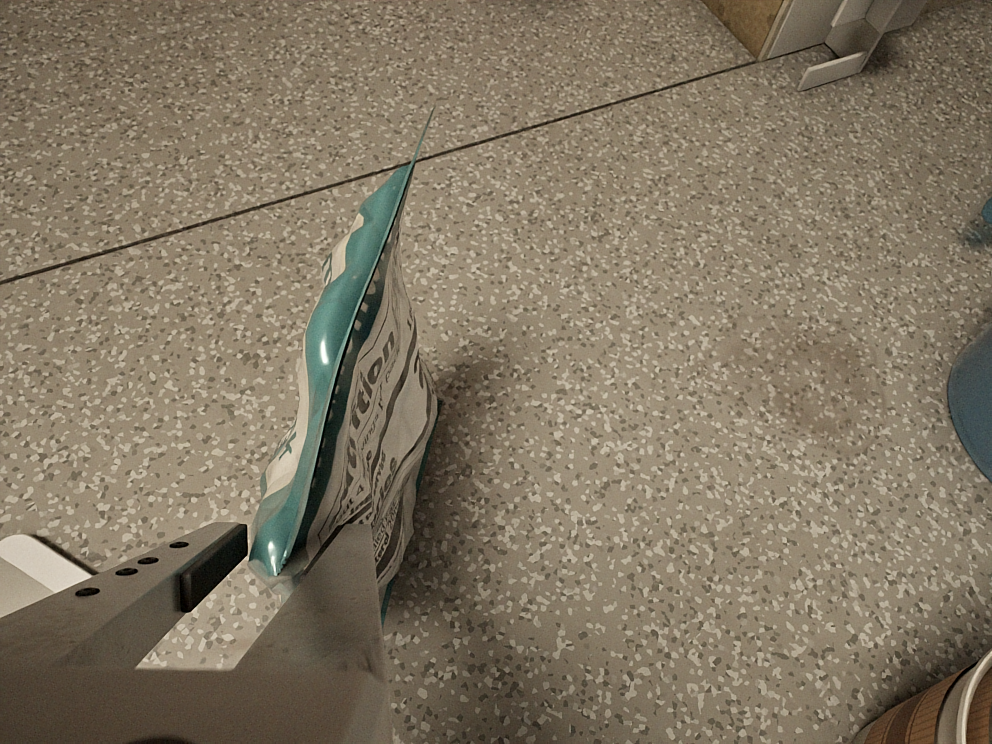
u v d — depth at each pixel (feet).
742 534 1.083
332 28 1.515
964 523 1.129
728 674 0.986
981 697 0.703
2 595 0.914
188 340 1.139
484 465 1.092
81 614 0.392
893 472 1.159
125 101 1.360
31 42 1.406
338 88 1.434
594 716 0.943
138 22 1.463
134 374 1.102
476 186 1.351
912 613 1.053
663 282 1.291
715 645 1.002
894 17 1.417
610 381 1.183
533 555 1.035
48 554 0.943
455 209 1.320
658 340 1.231
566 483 1.092
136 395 1.086
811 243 1.371
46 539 0.976
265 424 1.086
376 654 0.351
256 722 0.170
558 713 0.941
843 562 1.078
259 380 1.119
